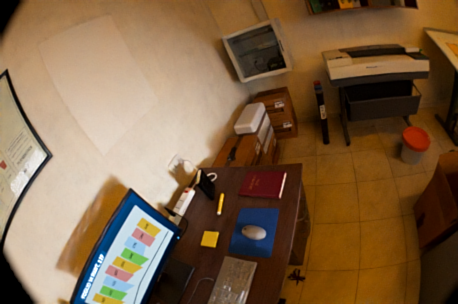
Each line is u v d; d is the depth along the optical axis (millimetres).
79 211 482
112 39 666
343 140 1746
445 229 342
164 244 572
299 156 1865
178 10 1143
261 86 2167
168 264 630
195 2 1352
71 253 370
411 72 923
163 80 1035
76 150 521
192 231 770
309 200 1401
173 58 1117
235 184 924
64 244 356
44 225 297
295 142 2068
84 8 443
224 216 782
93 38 556
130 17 746
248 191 823
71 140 501
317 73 1805
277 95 1891
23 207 222
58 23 333
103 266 321
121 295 323
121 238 420
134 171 803
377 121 1692
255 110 1602
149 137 919
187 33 1256
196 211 870
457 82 598
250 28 1319
